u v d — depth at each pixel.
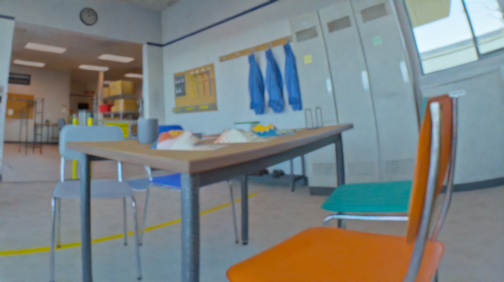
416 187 0.219
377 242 0.429
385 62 1.803
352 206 0.695
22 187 2.934
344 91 2.079
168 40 5.153
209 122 3.958
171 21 5.167
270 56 3.195
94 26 4.573
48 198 2.556
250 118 3.370
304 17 2.540
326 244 0.506
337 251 0.459
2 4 3.801
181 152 0.650
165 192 2.895
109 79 13.281
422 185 0.223
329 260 0.432
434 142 0.224
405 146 1.528
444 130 0.325
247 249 1.310
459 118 1.219
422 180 0.224
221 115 3.792
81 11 4.471
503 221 0.493
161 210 2.232
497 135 0.922
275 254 0.515
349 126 1.067
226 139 0.881
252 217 1.840
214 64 4.084
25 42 7.377
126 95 6.228
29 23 3.990
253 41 3.545
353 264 0.383
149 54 5.051
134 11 5.139
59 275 1.088
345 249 0.455
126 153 0.687
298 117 2.811
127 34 4.902
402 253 0.342
